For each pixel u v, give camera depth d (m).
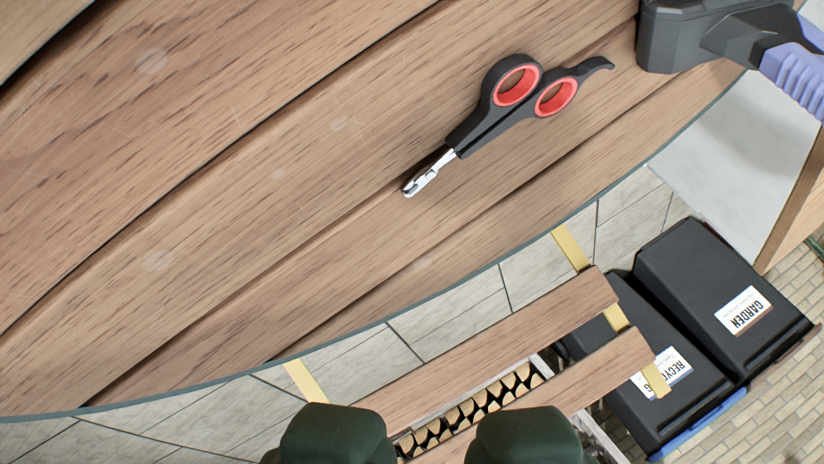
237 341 0.343
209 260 0.275
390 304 0.407
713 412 2.728
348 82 0.237
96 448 1.918
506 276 2.565
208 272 0.281
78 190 0.205
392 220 0.330
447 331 2.706
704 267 3.139
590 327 3.123
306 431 0.102
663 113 0.402
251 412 2.324
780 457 3.130
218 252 0.274
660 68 0.309
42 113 0.174
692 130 0.808
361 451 0.101
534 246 2.477
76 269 0.242
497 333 0.831
